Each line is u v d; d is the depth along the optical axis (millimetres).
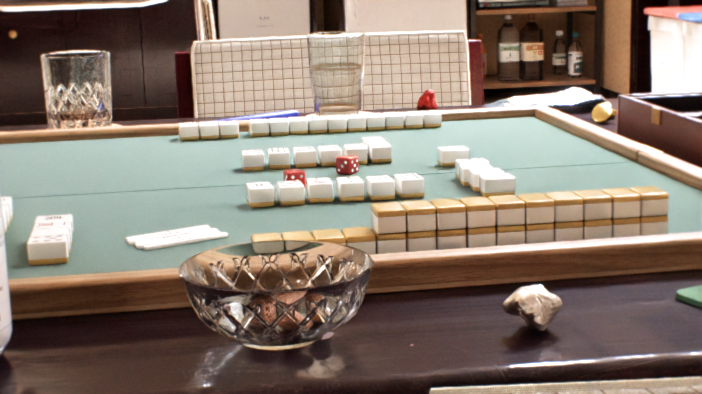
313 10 5421
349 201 999
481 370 644
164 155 1235
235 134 1326
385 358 663
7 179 1131
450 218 828
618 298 759
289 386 629
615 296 764
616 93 5618
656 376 649
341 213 959
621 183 1044
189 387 628
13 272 812
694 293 753
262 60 1792
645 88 5384
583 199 846
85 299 751
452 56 1826
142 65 5362
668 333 692
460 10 5487
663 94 1319
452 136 1304
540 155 1182
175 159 1211
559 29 6171
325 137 1319
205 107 1777
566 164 1134
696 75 3852
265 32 5412
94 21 5302
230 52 1783
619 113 1316
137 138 1345
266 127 1332
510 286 791
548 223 842
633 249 806
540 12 5680
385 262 780
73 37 5295
